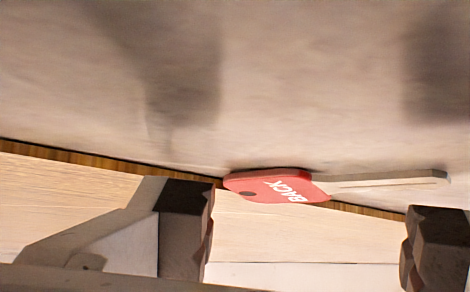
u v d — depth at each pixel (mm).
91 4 64
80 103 99
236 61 77
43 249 101
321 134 110
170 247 119
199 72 81
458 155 119
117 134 118
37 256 99
